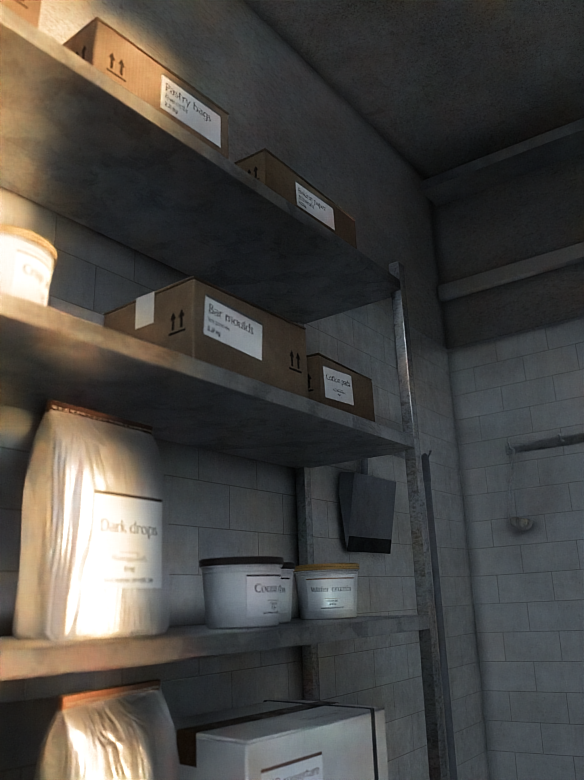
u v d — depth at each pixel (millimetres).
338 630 1217
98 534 947
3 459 1144
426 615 1494
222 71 1928
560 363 2553
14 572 1118
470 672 2412
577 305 2567
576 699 2267
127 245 1466
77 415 1032
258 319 1284
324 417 1322
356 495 1940
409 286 2675
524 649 2404
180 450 1486
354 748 1217
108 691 952
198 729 1129
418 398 2516
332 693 1742
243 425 1348
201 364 1068
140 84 1149
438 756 1417
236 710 1333
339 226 1604
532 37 2280
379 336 2364
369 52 2330
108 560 951
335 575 1472
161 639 894
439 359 2752
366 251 2432
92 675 1194
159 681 1056
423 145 2835
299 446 1548
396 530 2183
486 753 2389
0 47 925
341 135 2465
